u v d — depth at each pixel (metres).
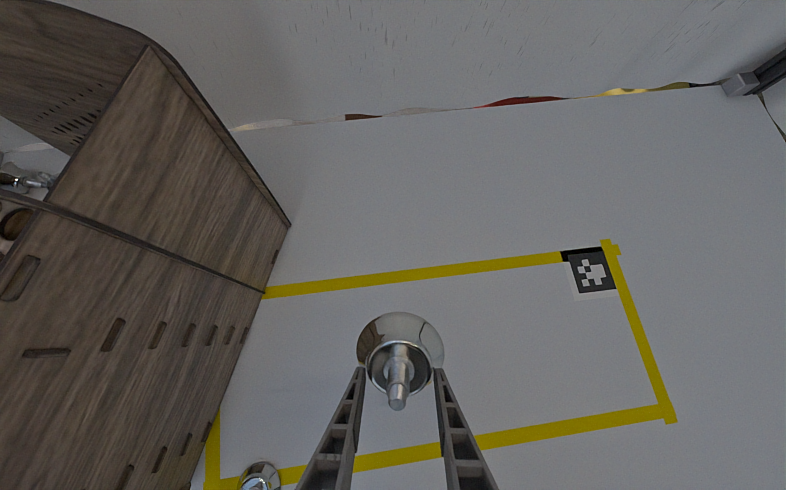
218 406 0.364
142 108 0.167
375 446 0.366
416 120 0.502
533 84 0.499
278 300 0.412
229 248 0.294
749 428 0.384
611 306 0.423
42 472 0.166
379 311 0.412
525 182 0.475
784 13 0.425
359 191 0.462
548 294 0.426
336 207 0.453
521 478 0.361
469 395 0.385
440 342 0.165
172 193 0.204
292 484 0.352
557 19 0.392
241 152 0.253
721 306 0.428
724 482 0.366
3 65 0.223
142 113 0.167
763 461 0.374
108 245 0.169
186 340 0.261
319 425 0.370
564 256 0.442
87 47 0.178
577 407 0.385
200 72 0.386
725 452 0.376
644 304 0.426
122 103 0.155
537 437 0.374
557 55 0.448
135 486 0.249
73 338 0.163
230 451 0.360
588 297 0.426
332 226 0.445
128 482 0.239
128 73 0.156
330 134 0.490
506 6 0.356
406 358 0.154
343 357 0.394
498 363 0.397
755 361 0.408
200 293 0.266
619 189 0.477
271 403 0.376
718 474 0.369
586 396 0.389
